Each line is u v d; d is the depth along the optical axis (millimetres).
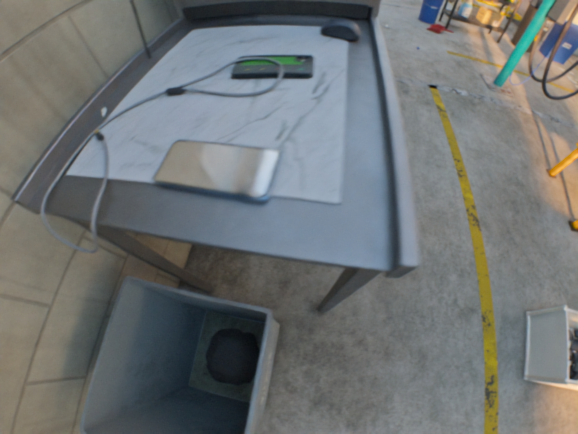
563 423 650
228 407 733
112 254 640
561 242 1089
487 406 750
